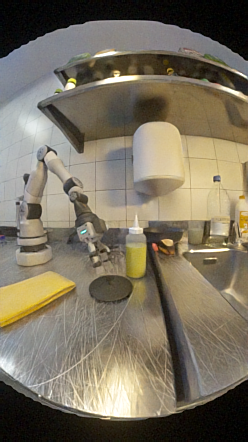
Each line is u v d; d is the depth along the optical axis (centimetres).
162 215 67.3
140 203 68.7
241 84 24.4
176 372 7.9
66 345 11.0
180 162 42.6
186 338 9.1
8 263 34.6
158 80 26.1
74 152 72.9
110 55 27.3
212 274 38.6
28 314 15.2
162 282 24.8
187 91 30.3
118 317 17.5
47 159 33.6
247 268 30.0
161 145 41.2
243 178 57.4
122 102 40.4
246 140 49.5
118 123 55.0
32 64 47.6
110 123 54.8
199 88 27.0
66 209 76.1
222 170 59.7
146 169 43.8
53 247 60.7
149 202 67.9
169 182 44.1
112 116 49.4
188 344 8.2
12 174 83.3
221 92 24.7
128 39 39.4
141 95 36.2
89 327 15.0
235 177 58.4
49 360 7.9
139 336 13.4
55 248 59.0
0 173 86.4
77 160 72.9
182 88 29.4
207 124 47.8
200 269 39.4
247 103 23.0
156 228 63.2
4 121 85.3
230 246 39.7
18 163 81.6
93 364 8.7
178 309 13.9
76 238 74.1
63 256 47.6
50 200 77.7
